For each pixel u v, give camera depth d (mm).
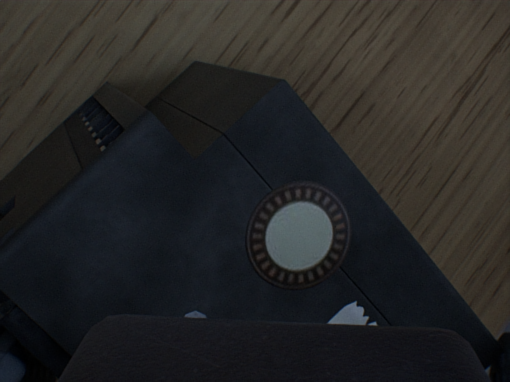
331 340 62
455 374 57
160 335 62
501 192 228
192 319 66
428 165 220
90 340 61
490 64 220
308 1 203
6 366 130
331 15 205
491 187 227
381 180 217
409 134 217
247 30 200
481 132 223
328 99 209
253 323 65
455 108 219
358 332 64
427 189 221
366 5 207
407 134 217
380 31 209
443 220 225
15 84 188
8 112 189
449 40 215
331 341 62
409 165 219
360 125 213
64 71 190
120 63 194
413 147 218
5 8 184
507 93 223
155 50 195
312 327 65
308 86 207
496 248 231
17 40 186
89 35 190
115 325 64
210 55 199
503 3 217
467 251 228
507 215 230
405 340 63
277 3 201
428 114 217
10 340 139
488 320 235
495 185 227
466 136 222
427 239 224
